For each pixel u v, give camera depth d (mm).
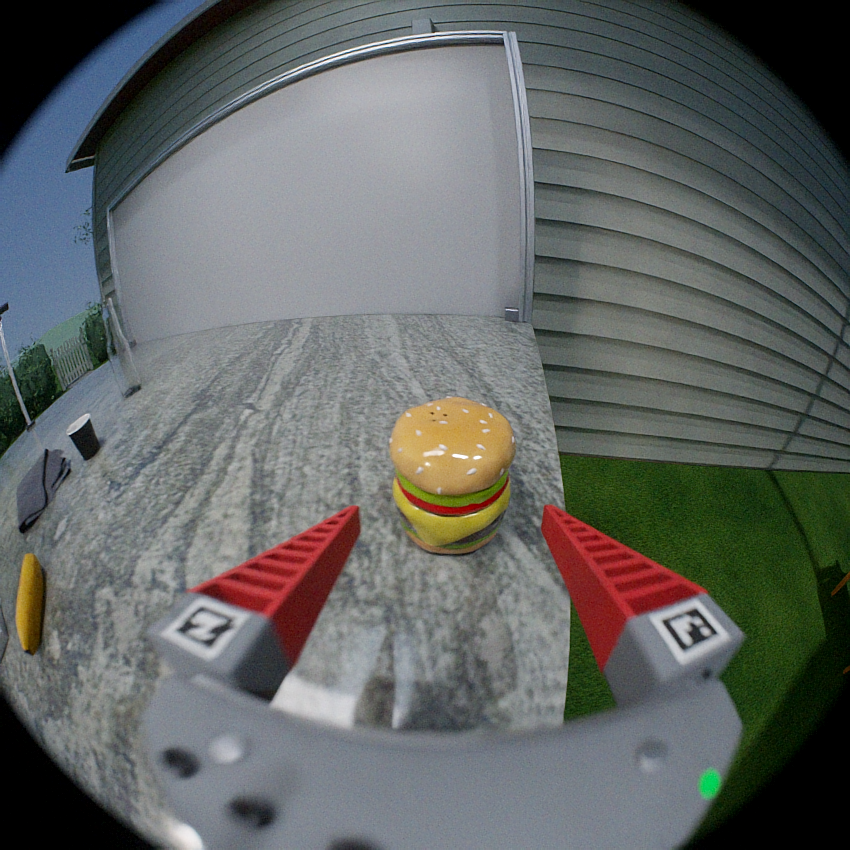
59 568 136
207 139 491
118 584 155
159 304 881
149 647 120
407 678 137
